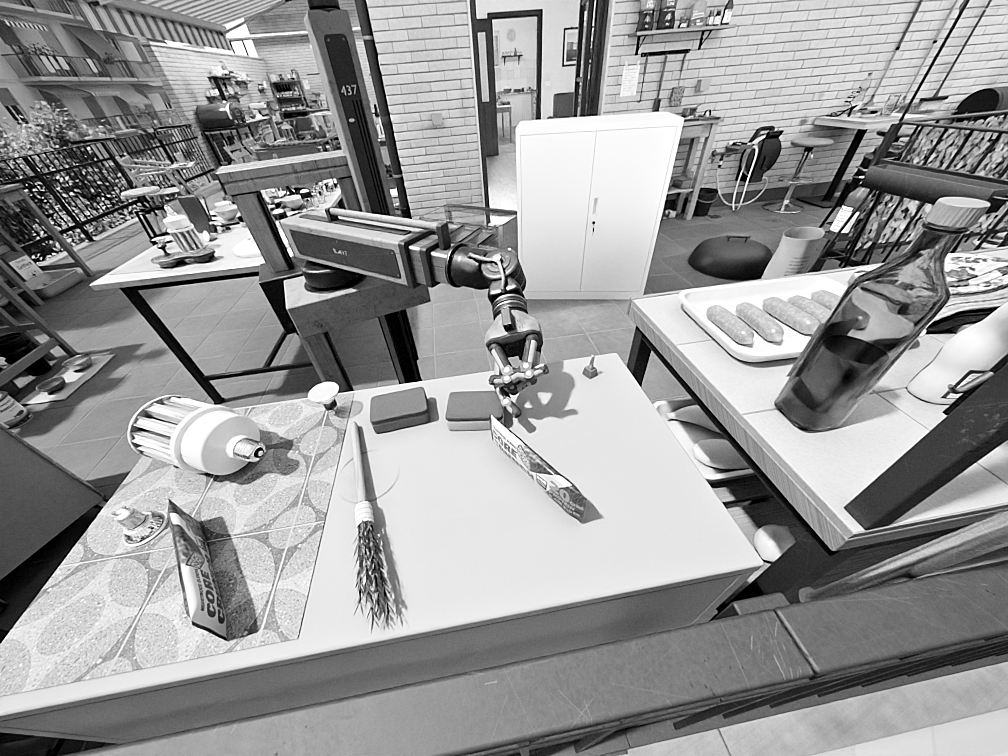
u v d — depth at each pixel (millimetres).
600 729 372
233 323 2685
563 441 555
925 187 1706
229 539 466
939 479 323
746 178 3874
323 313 876
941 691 927
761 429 499
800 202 3970
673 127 1897
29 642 390
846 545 404
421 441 574
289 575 426
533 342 534
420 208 3596
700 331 687
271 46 10256
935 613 278
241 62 9098
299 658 370
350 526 470
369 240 707
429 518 472
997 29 3346
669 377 1914
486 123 7106
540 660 272
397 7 2673
